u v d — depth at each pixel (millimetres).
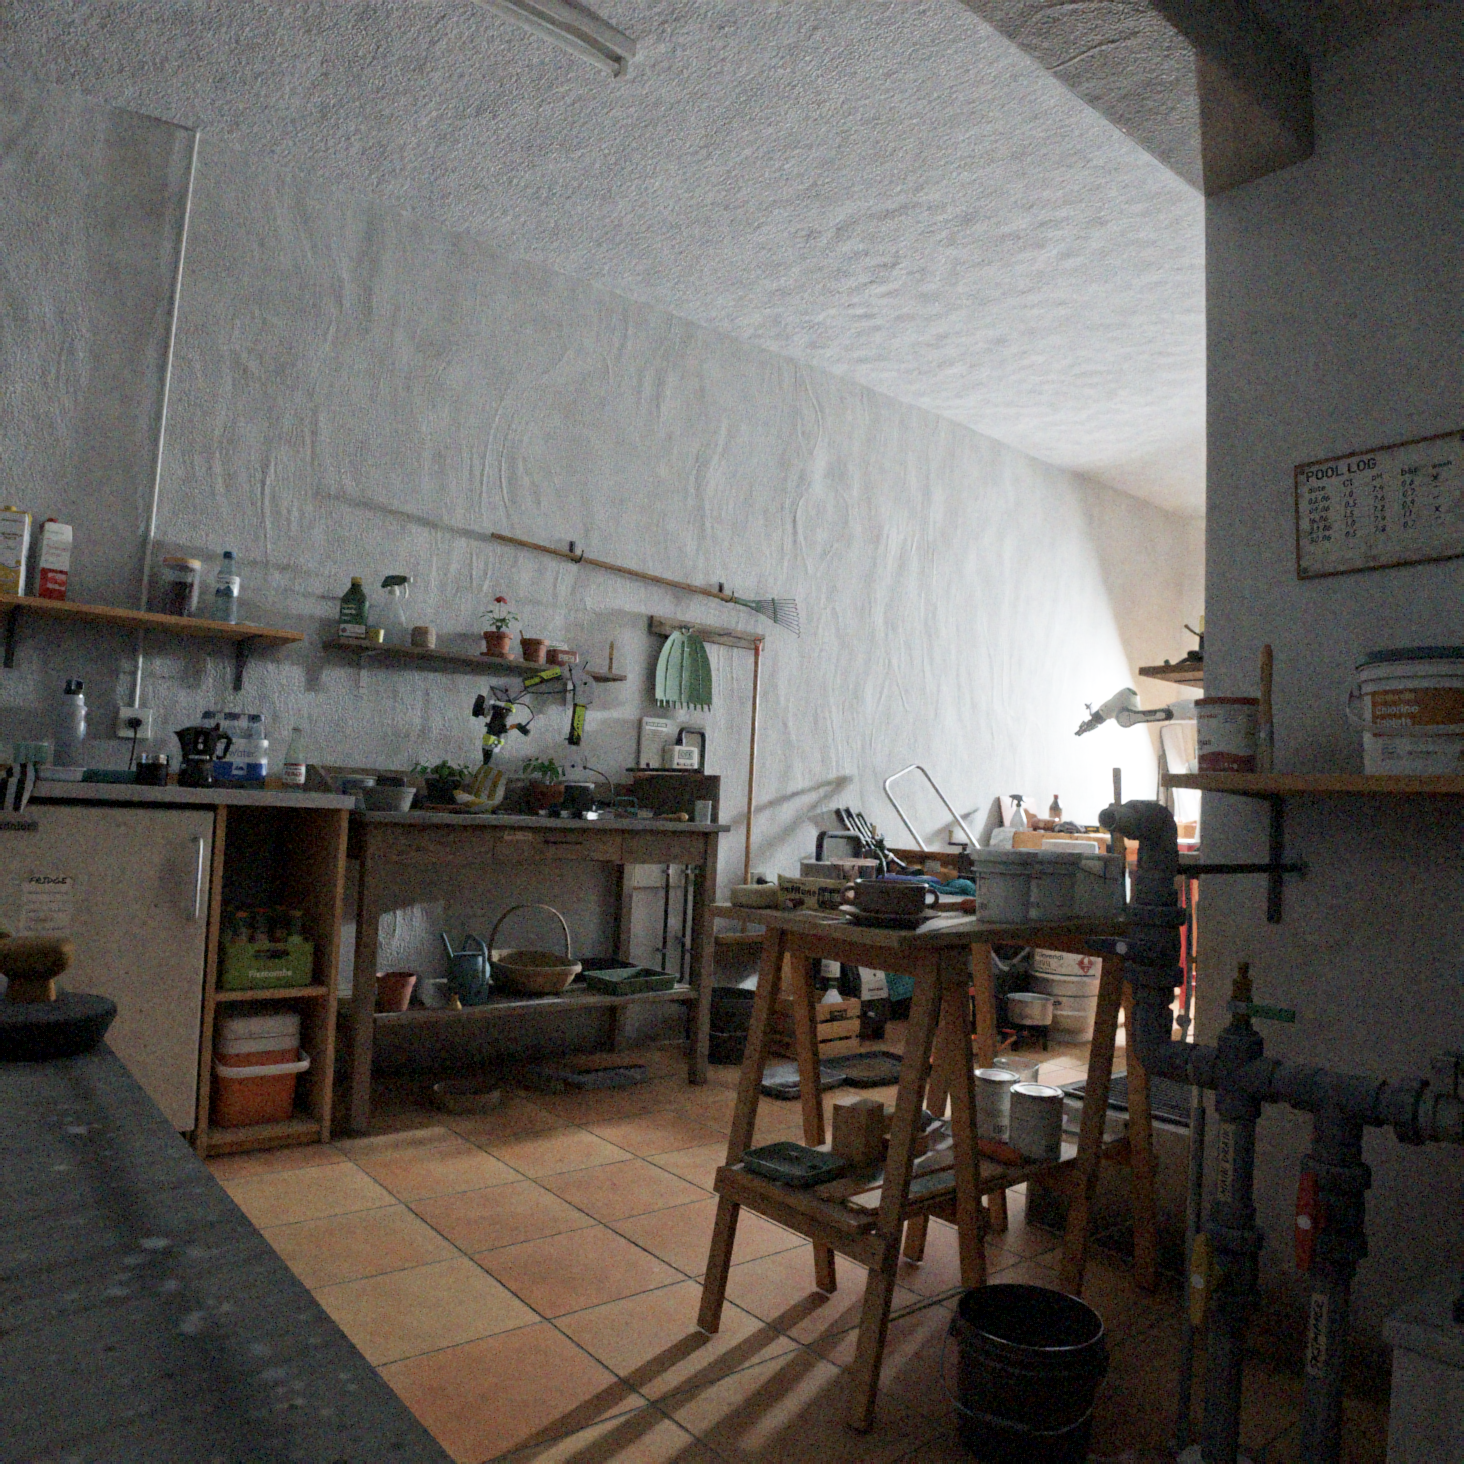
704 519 4319
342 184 3384
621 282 3997
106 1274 168
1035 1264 2203
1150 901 1626
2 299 2799
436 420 3604
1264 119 1938
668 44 2675
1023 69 2697
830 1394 1670
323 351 3361
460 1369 1685
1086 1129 1972
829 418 4730
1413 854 1821
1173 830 1630
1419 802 1821
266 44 2717
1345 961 1895
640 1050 3983
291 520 3294
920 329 4276
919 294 3973
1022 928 1776
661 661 4116
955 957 1685
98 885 2421
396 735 3498
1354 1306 1823
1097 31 1744
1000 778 5505
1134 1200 2095
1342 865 1913
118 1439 125
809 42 2641
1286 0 1885
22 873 2323
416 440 3557
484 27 2636
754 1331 1869
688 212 3481
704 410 4316
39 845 2346
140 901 2476
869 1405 1562
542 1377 1677
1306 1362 1397
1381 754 1632
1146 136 2019
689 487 4273
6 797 2274
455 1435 1502
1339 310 1986
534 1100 3251
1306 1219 1344
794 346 4493
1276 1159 1954
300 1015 2929
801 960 1997
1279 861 1995
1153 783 6464
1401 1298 1765
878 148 3077
